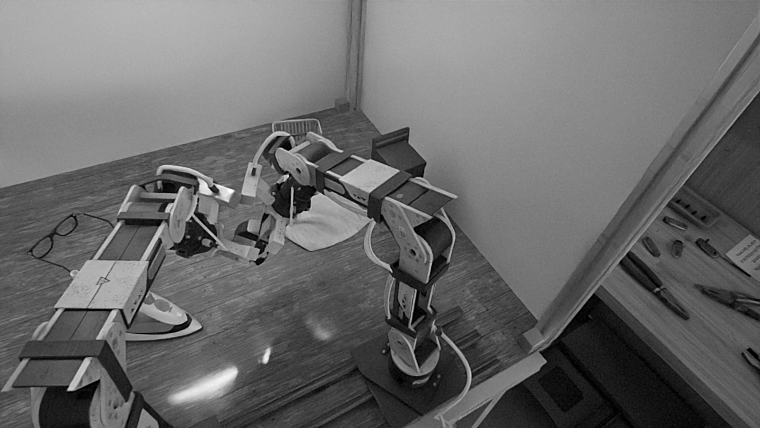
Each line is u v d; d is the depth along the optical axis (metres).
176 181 0.662
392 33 1.228
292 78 1.391
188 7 1.104
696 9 0.575
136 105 1.207
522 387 1.847
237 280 1.063
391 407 0.877
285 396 0.877
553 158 0.865
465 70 1.009
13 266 1.031
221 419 0.857
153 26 1.094
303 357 0.954
